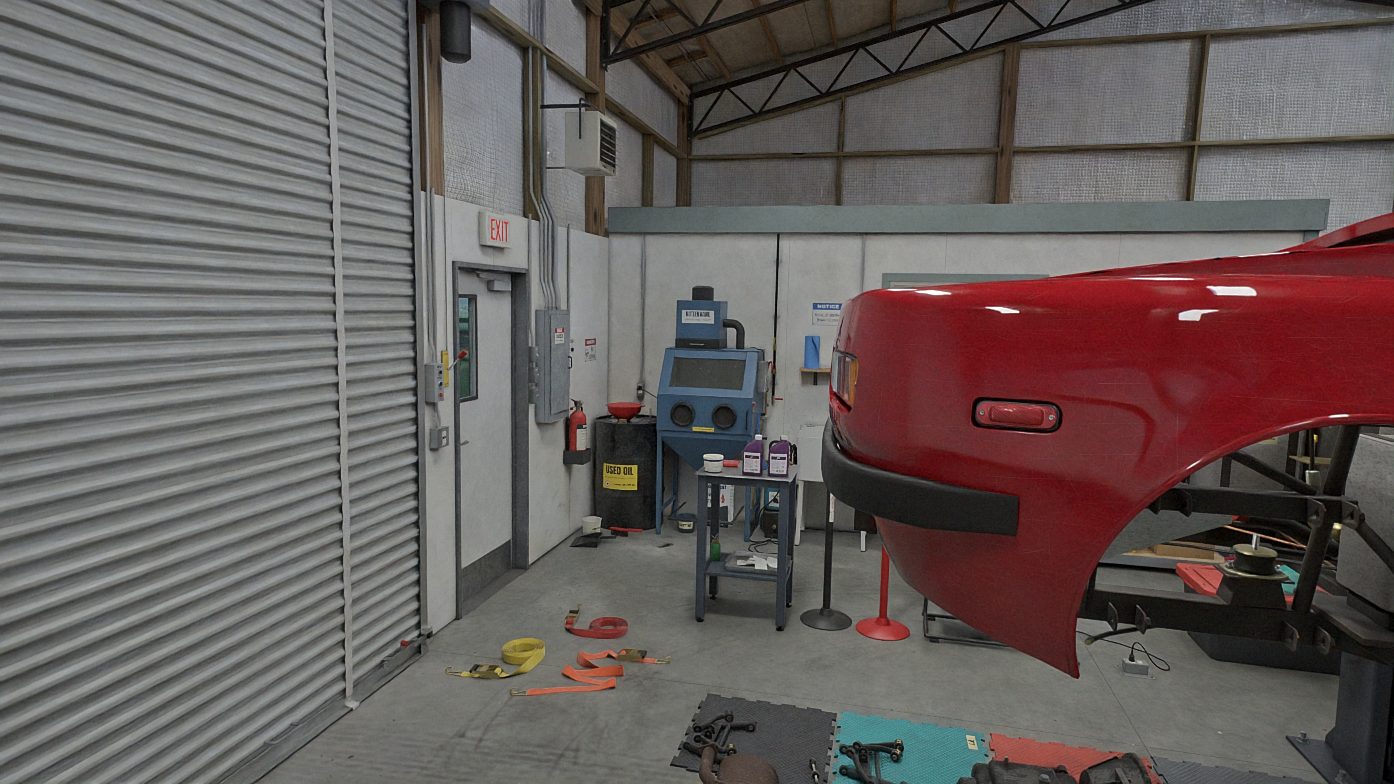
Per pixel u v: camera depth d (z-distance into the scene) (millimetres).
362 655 3711
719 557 4833
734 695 3805
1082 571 1213
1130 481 1156
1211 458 1122
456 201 4425
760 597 5072
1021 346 1236
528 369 5360
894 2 7849
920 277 6295
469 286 4772
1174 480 1133
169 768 2749
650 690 3836
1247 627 1580
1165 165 8363
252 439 3025
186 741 2815
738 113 9262
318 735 3410
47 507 2316
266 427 3070
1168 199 8386
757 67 9177
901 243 6309
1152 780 3211
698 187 9473
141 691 2619
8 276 2178
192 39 2713
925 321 1315
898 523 1394
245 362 2977
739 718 3578
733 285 6642
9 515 2221
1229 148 8226
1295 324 1144
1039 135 8595
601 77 6539
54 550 2326
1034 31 8396
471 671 3924
